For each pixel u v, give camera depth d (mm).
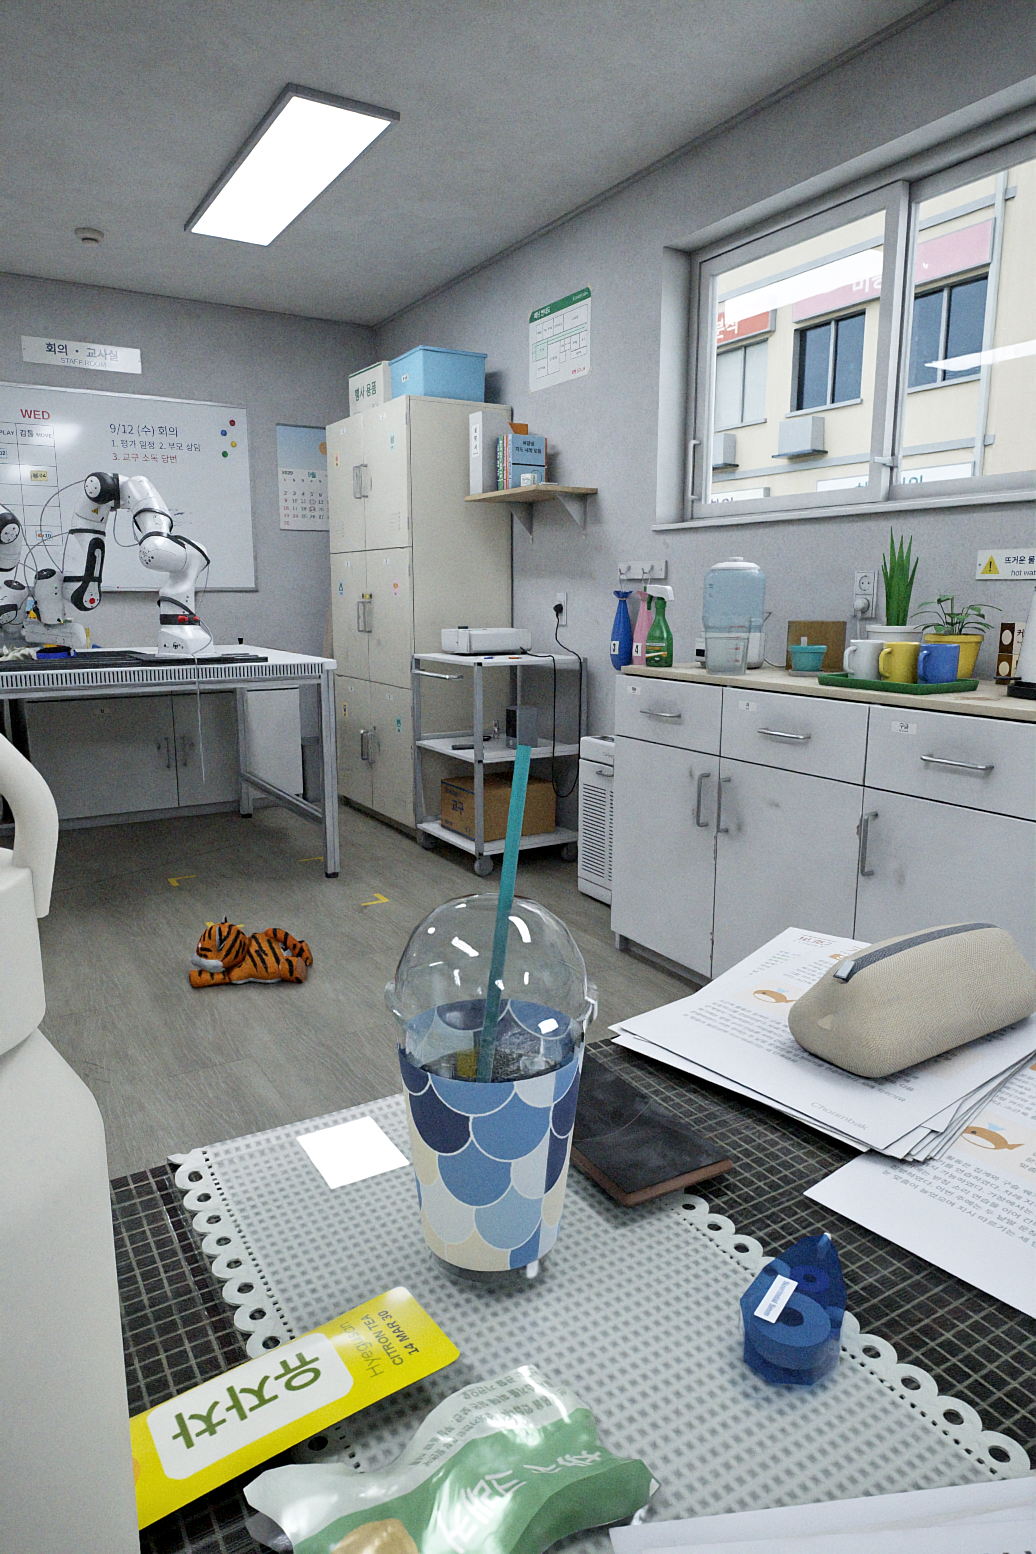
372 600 4253
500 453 3744
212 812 4674
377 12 2319
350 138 2915
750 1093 621
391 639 4120
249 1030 2368
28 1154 211
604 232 3421
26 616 3494
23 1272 207
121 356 4511
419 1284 468
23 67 2563
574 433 3688
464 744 3770
